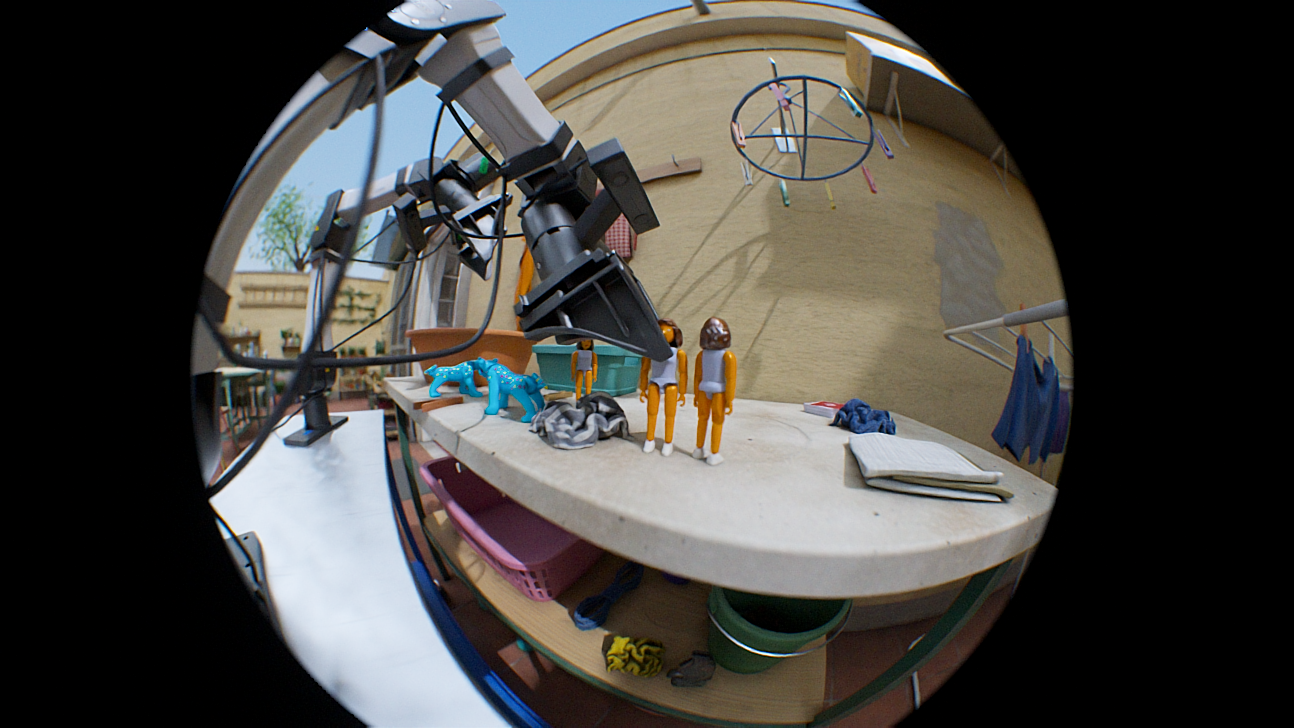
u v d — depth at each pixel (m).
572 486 0.133
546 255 0.197
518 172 0.180
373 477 0.175
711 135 0.508
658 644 0.285
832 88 0.244
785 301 0.481
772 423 0.298
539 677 0.299
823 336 0.443
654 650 0.267
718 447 0.171
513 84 0.094
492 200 0.266
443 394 0.374
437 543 0.494
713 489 0.134
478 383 0.509
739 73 0.397
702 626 0.336
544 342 0.830
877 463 0.105
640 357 0.563
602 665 0.241
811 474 0.141
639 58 0.578
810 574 0.068
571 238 0.200
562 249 0.194
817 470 0.146
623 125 0.650
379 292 3.204
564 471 0.151
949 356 0.261
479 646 0.346
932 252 0.254
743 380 0.537
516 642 0.410
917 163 0.189
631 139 0.638
